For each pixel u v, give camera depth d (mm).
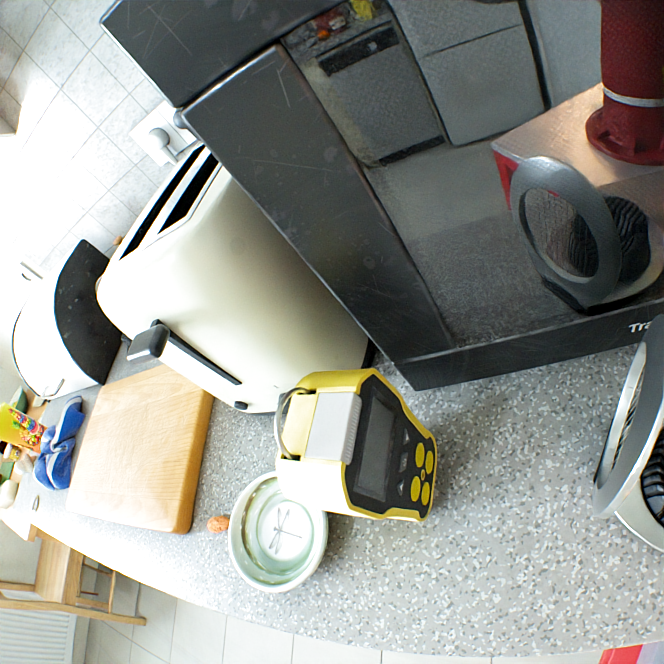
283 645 981
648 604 126
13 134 458
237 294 206
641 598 131
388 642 186
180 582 284
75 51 366
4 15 286
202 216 188
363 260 157
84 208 631
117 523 373
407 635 184
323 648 925
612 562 151
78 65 386
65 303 543
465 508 215
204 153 288
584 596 149
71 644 1201
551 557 172
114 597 1432
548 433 213
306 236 147
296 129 108
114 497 370
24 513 536
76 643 1283
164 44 81
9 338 1168
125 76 416
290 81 94
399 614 194
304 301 242
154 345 199
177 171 311
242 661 996
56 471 488
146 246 216
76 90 421
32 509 518
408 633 184
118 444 423
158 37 79
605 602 141
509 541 190
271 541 259
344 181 124
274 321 228
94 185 585
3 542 1191
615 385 204
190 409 380
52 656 1082
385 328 199
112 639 1280
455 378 243
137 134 494
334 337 270
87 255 599
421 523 224
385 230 142
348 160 117
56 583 1048
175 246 186
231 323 217
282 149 114
